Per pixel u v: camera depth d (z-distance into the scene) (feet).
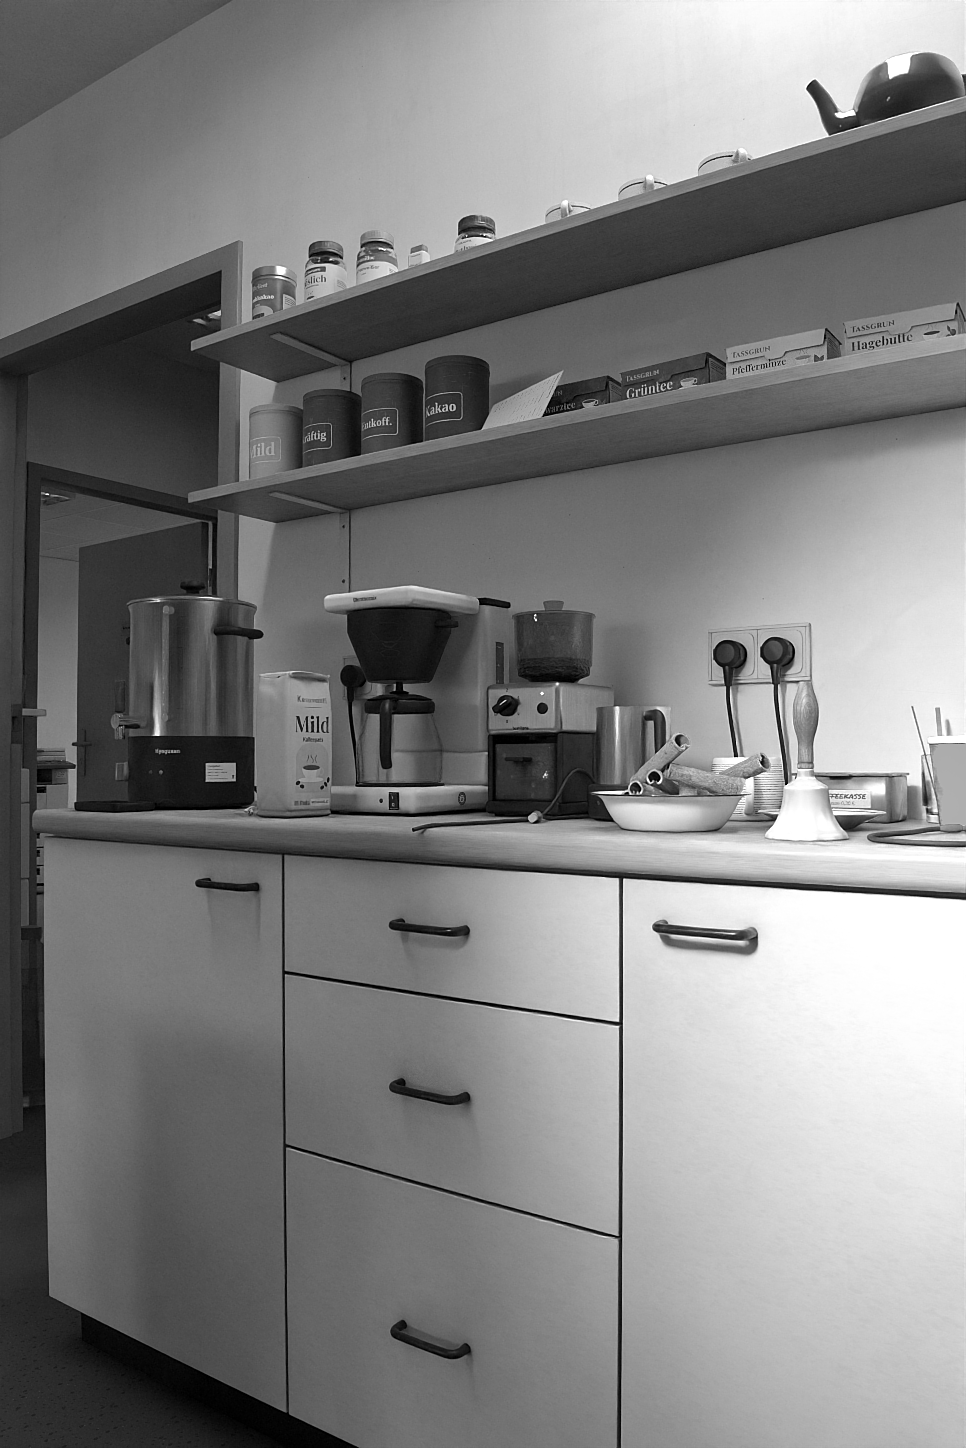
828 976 3.398
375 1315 4.427
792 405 4.681
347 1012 4.539
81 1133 5.581
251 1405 5.124
